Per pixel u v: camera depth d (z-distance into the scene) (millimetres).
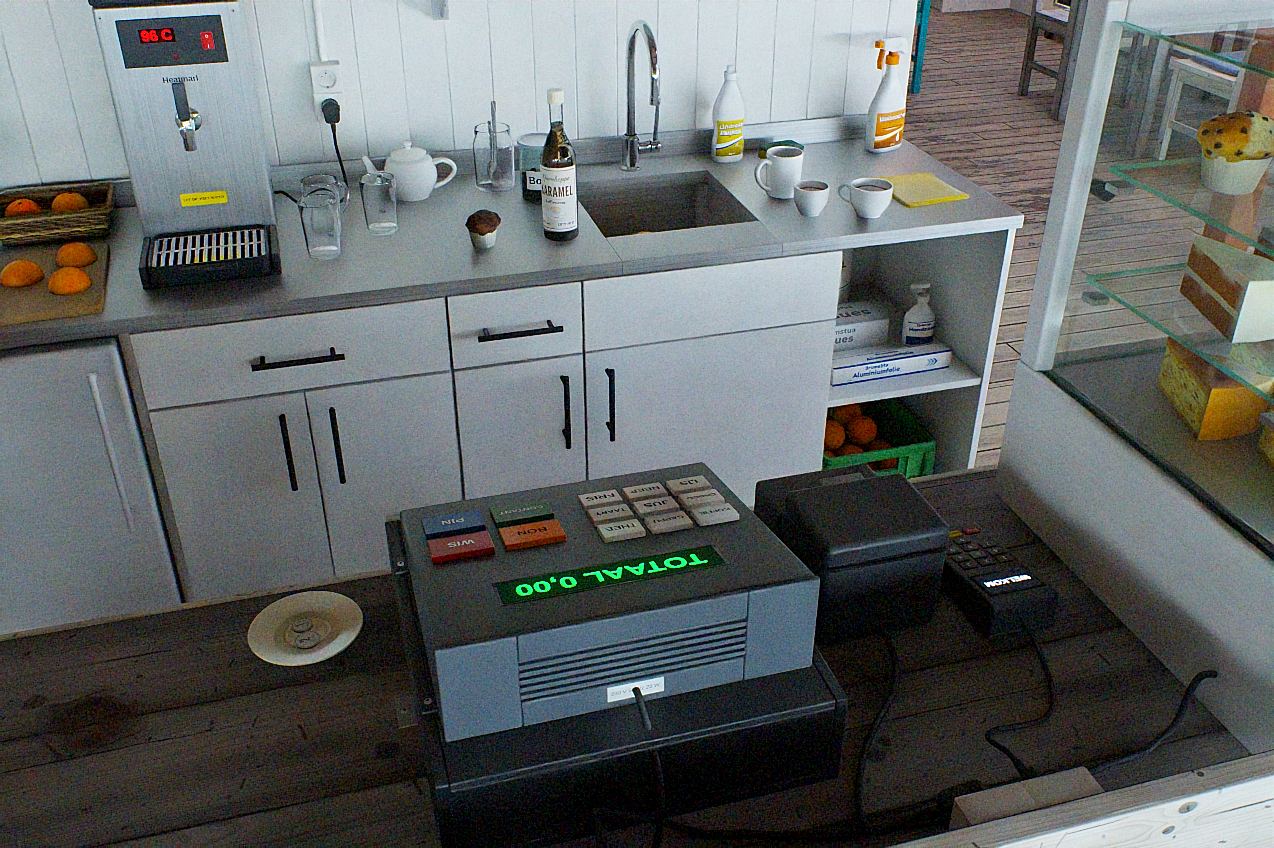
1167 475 1144
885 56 2924
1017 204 5132
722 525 1123
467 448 2441
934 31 7933
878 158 2865
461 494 2494
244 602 1291
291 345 2220
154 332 2134
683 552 1070
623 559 1066
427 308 2260
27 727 1132
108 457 2220
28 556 2275
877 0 2846
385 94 2629
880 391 2718
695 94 2836
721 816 1041
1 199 2449
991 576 1261
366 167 2593
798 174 2604
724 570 1033
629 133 2749
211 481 2314
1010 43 7647
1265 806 967
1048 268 1269
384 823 1034
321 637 1234
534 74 2703
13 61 2391
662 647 995
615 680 1004
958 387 2770
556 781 974
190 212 2303
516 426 2448
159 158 2237
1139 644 1234
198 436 2259
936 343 2822
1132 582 1209
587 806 1000
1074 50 5998
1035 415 1333
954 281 2828
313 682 1185
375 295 2215
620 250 2372
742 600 994
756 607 1003
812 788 1068
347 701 1162
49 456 2186
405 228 2473
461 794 951
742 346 2507
